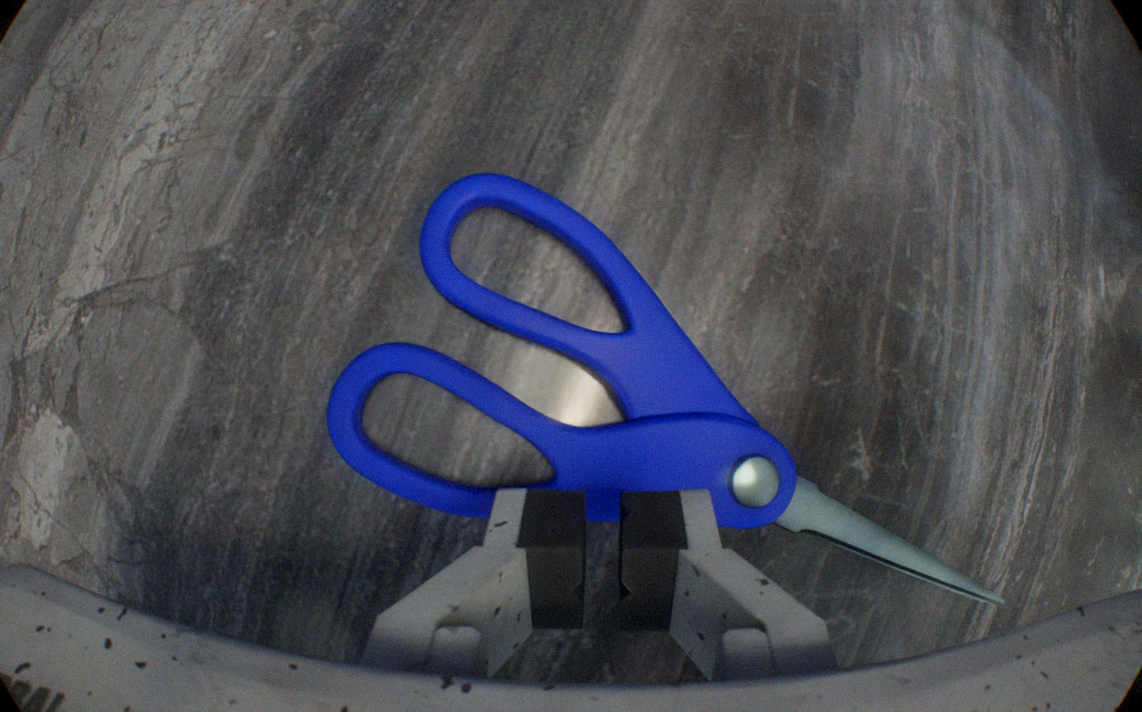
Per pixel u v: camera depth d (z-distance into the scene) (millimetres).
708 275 156
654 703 54
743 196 159
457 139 153
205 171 146
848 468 156
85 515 135
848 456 156
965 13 175
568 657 146
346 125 150
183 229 144
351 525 144
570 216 144
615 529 150
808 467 155
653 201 156
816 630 69
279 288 146
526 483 149
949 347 162
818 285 159
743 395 155
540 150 155
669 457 140
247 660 57
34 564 131
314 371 146
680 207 157
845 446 157
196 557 139
